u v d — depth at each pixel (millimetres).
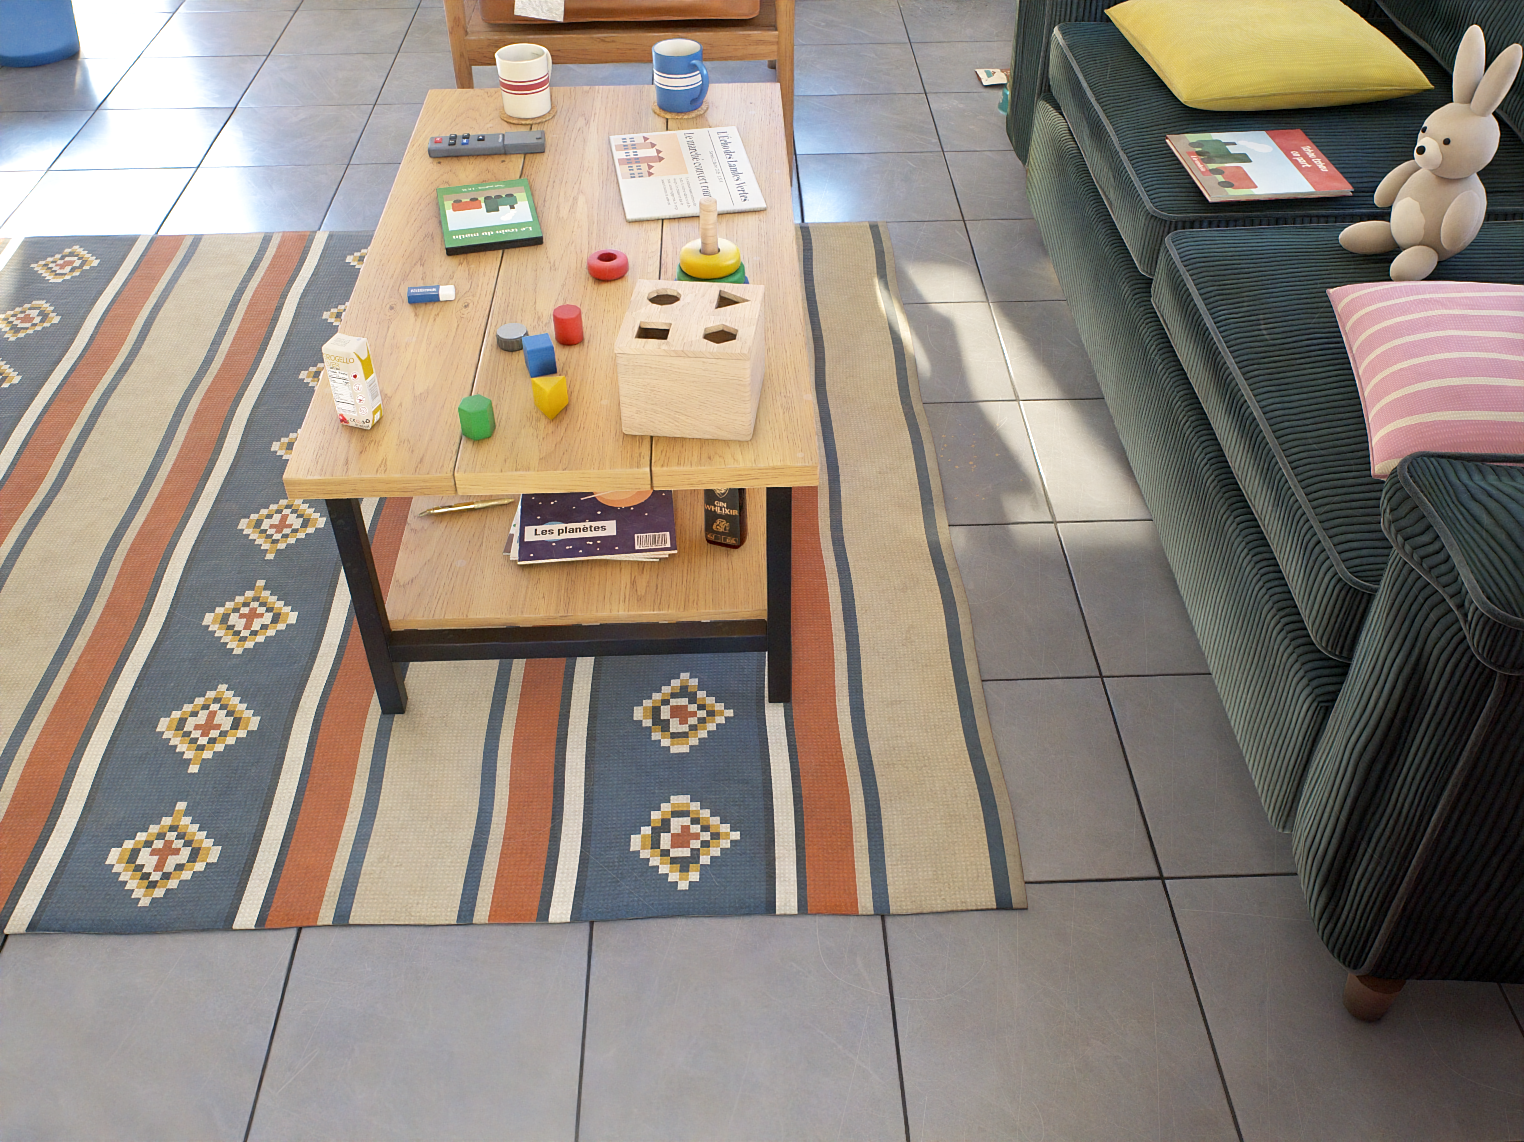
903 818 1717
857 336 2565
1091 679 1903
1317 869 1420
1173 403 1925
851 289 2695
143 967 1571
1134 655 1938
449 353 1755
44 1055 1490
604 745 1814
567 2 2785
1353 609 1429
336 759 1799
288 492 1574
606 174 2139
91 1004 1536
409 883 1648
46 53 3588
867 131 3261
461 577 1846
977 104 3374
